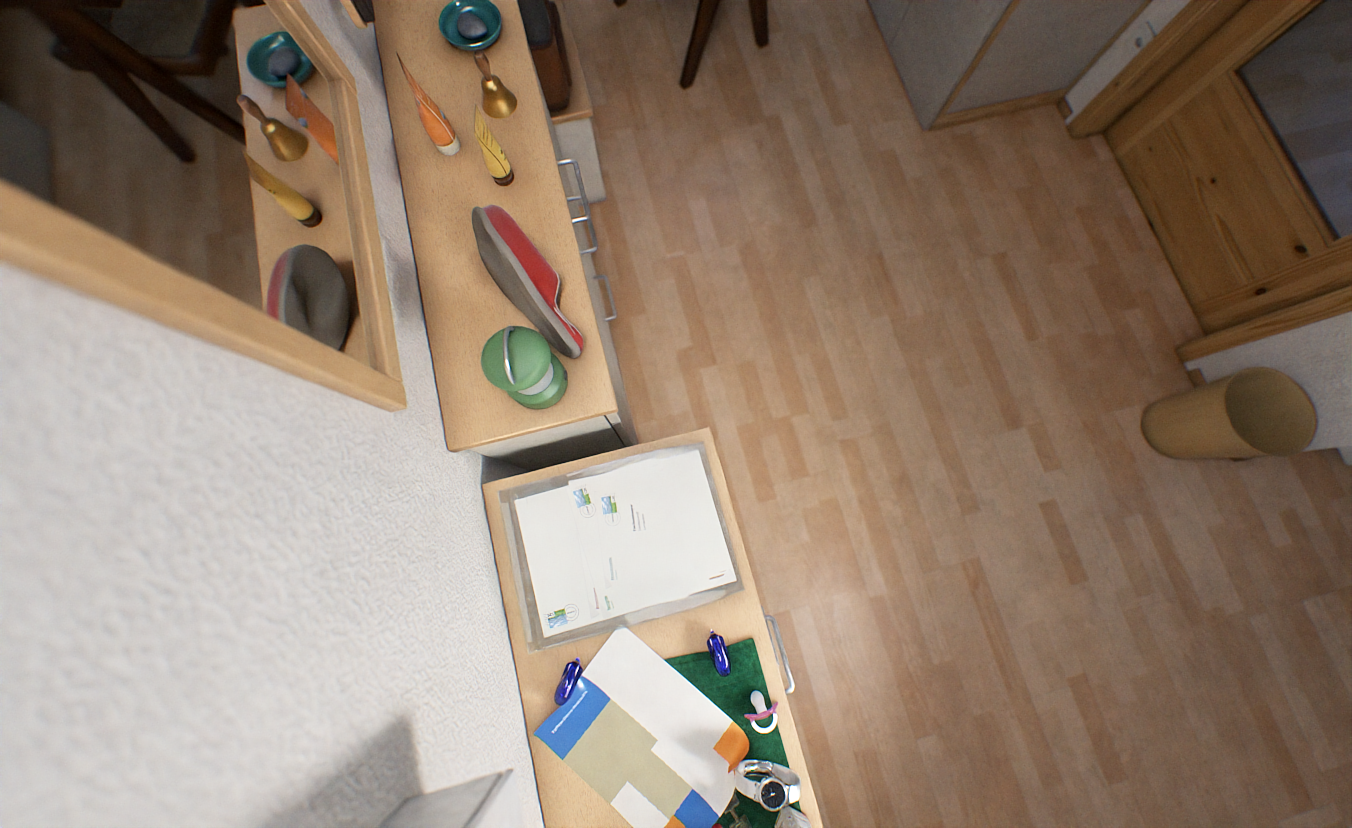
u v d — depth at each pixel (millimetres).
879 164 2027
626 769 809
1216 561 1725
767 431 1792
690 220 1960
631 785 804
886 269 1931
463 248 868
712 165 2013
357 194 675
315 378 499
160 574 317
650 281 1904
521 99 933
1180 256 1901
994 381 1845
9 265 275
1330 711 1632
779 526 1724
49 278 291
